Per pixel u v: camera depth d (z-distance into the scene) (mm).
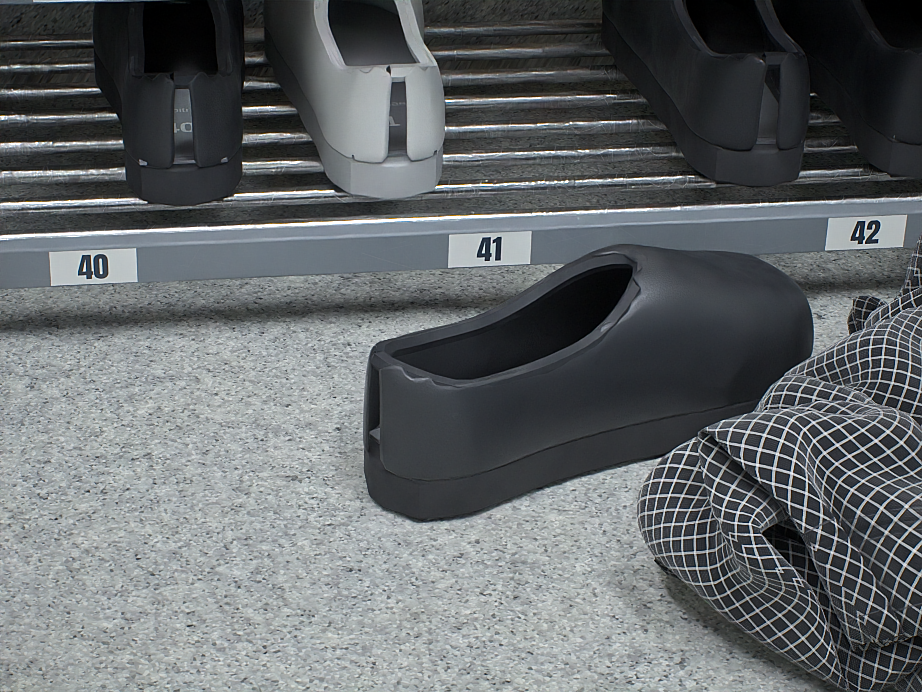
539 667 1110
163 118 1350
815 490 1068
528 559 1191
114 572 1170
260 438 1289
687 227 1397
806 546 1103
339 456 1274
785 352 1292
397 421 1190
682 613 1153
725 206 1414
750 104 1399
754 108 1399
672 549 1110
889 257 1513
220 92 1358
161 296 1434
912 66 1413
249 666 1104
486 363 1287
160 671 1099
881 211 1415
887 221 1416
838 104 1523
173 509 1223
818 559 1070
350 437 1293
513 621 1143
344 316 1418
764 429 1082
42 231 1353
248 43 1649
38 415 1303
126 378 1343
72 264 1343
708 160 1432
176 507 1224
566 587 1170
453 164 1470
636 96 1567
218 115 1361
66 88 1548
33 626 1127
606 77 1606
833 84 1530
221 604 1148
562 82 1759
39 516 1213
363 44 1550
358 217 1382
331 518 1220
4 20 1684
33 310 1413
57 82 1708
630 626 1142
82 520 1211
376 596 1158
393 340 1219
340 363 1366
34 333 1387
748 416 1094
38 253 1337
